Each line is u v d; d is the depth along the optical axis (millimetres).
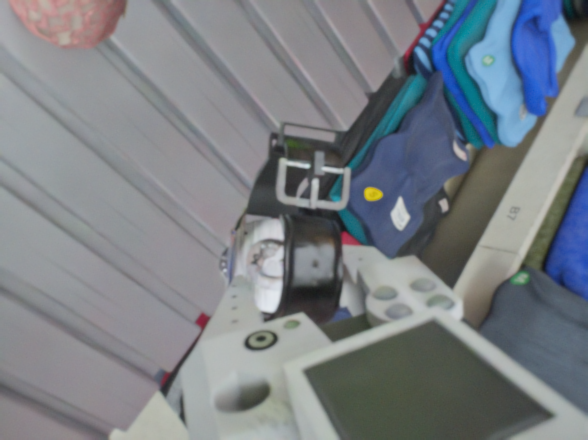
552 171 789
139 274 275
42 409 246
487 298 714
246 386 106
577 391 550
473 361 72
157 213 265
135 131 252
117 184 250
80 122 247
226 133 284
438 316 85
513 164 1124
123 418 267
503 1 771
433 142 725
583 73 886
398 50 362
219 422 90
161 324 274
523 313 607
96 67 237
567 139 812
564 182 816
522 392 65
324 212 703
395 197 695
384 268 136
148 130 256
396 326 85
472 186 1158
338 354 82
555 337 578
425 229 928
